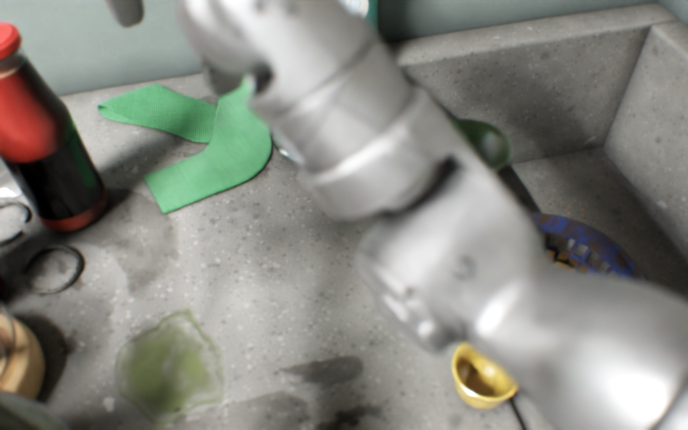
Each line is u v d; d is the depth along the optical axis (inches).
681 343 6.65
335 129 8.35
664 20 34.46
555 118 38.26
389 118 8.49
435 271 8.83
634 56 35.86
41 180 21.10
